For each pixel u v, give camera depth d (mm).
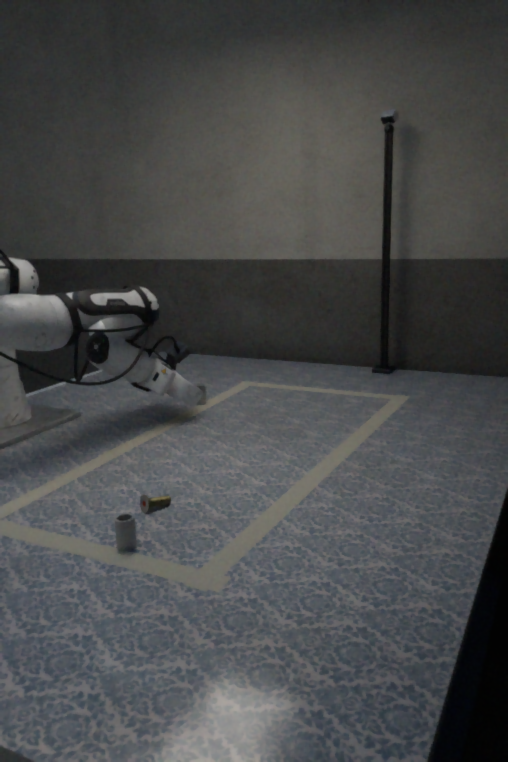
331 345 2133
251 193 2130
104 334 1400
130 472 1251
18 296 1199
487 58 1735
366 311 2050
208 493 1143
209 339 2343
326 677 681
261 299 2208
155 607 813
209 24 2057
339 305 2086
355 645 730
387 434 1419
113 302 1360
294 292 2146
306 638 744
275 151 2059
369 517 1033
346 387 1817
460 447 1327
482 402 1633
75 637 761
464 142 1807
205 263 2273
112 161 2345
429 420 1505
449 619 771
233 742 602
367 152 1931
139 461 1307
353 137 1939
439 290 1933
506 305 1859
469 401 1646
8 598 845
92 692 672
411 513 1043
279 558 918
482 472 1198
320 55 1926
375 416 1547
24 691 678
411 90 1836
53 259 2584
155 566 907
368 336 2067
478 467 1221
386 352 1963
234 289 2246
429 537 965
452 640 734
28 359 2783
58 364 2712
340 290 2072
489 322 1891
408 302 1983
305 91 1971
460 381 1841
